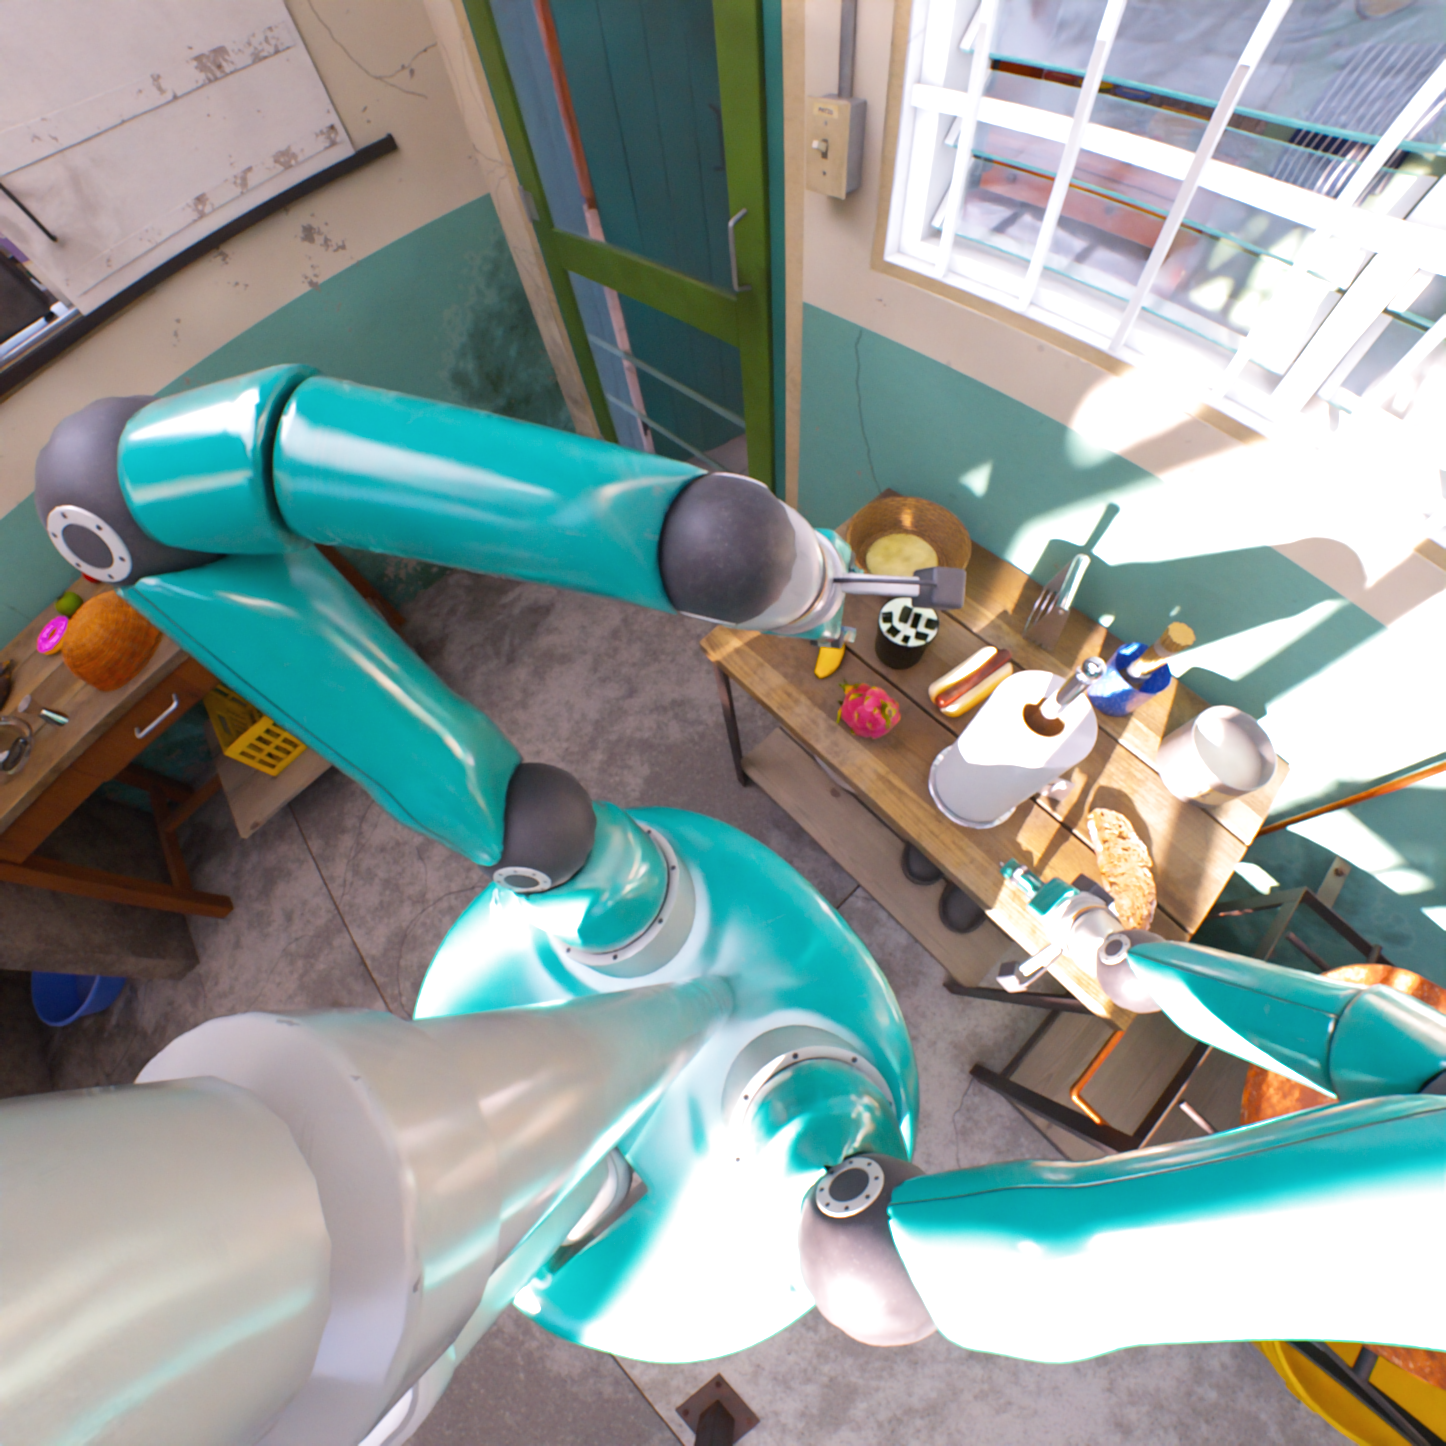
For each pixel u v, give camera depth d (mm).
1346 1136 191
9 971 1517
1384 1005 239
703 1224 452
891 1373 988
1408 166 1223
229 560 239
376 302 1347
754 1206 453
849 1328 269
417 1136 63
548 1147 98
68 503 180
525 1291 440
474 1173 69
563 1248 492
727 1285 429
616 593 245
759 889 579
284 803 1559
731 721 1182
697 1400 996
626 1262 443
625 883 487
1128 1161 247
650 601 253
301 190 1041
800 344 965
